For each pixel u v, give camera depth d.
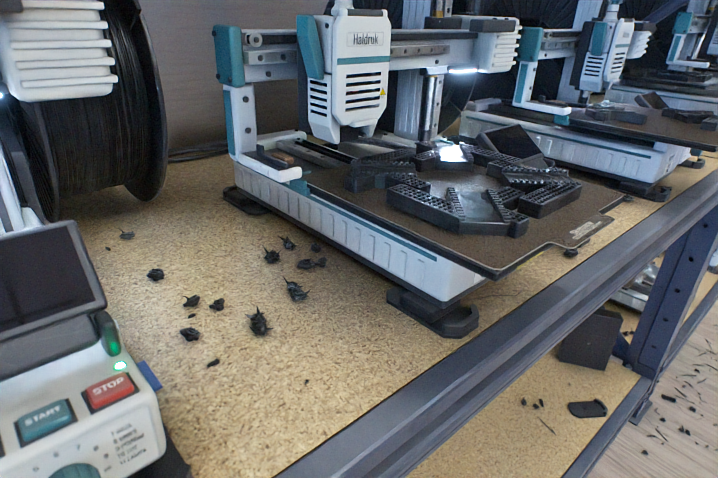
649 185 0.600
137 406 0.201
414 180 0.336
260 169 0.342
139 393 0.204
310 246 0.448
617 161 0.618
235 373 0.292
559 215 0.312
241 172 0.507
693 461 0.998
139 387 0.207
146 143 0.403
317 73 0.327
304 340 0.323
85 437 0.188
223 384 0.283
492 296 0.381
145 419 0.205
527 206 0.307
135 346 0.310
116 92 0.364
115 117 0.371
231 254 0.428
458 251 0.260
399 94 0.549
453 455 0.842
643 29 0.711
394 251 0.359
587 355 1.052
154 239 0.448
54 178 0.347
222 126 0.812
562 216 0.310
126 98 0.370
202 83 0.761
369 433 0.253
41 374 0.212
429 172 0.383
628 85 1.124
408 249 0.346
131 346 0.310
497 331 0.337
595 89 0.647
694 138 0.529
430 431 0.294
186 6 0.702
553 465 0.831
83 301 0.217
